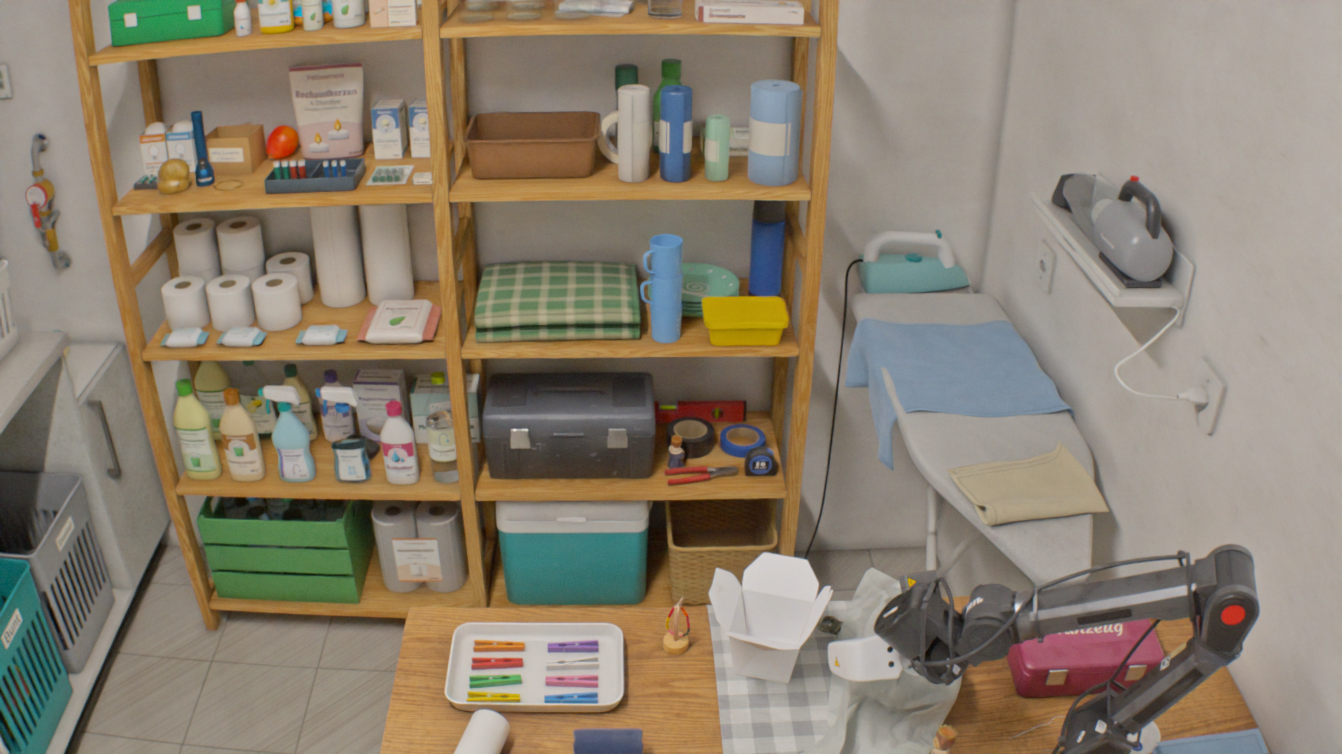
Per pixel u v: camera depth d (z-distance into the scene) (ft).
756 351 7.787
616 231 8.574
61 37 7.533
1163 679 3.570
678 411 9.174
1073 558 5.526
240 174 7.548
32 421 7.934
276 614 9.260
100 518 8.423
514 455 8.354
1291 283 4.286
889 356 7.378
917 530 10.139
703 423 8.932
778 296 8.433
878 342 7.505
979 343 7.598
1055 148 7.114
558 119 7.738
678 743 4.485
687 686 4.784
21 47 7.537
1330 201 3.936
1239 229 4.739
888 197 8.494
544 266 8.385
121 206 7.065
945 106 8.131
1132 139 5.899
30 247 8.404
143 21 6.613
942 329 7.774
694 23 6.662
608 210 8.486
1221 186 4.893
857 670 4.073
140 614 9.113
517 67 7.901
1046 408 6.803
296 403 8.078
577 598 9.011
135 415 9.090
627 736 4.298
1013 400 6.925
